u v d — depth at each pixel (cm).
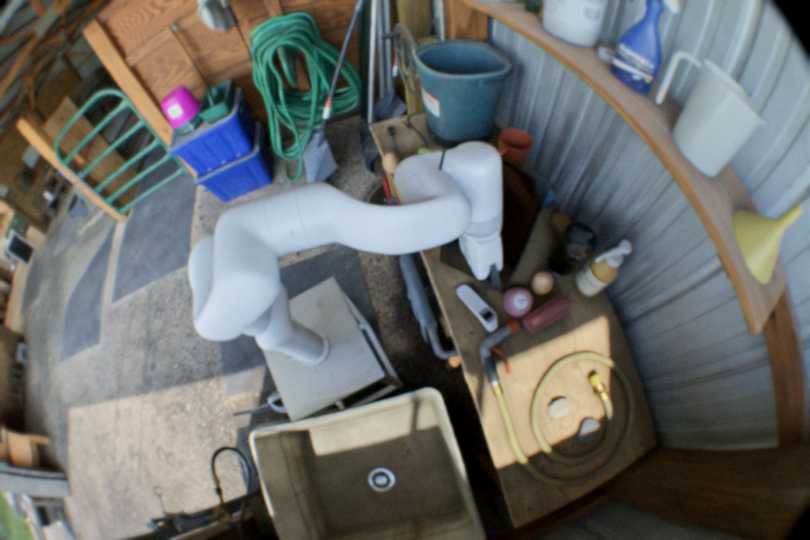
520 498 58.4
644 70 26.8
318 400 88.0
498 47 86.4
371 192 207.1
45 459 143.2
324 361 92.7
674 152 25.7
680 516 29.3
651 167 48.5
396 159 95.6
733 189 22.3
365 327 156.7
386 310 173.3
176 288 201.0
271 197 34.8
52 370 192.4
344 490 90.7
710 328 40.0
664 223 50.4
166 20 105.6
